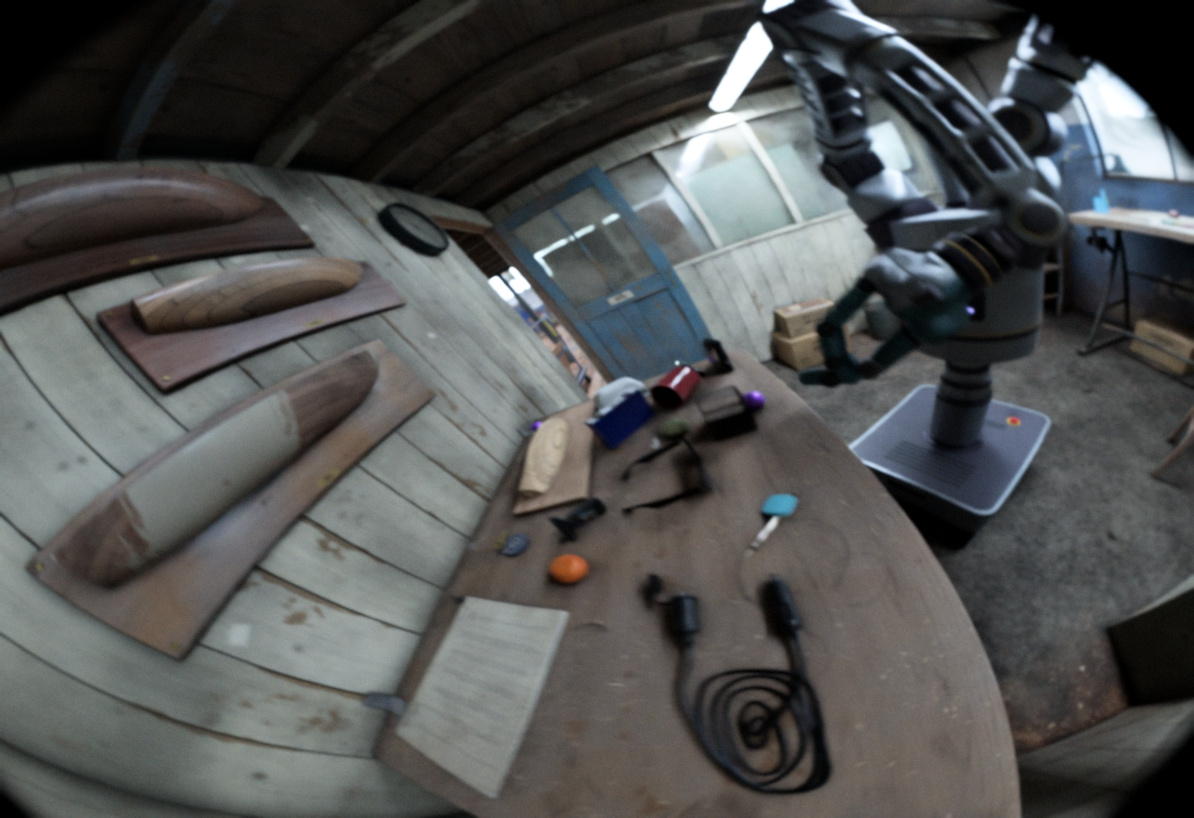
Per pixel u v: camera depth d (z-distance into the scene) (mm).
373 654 361
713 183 1344
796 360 1808
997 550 499
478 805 153
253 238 372
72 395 140
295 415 355
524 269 1877
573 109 726
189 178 176
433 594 509
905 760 70
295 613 308
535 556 497
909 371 1266
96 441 166
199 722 122
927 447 710
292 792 125
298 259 395
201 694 149
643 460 547
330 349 521
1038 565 371
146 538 169
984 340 358
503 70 405
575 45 316
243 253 369
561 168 1346
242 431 281
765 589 272
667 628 289
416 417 661
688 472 490
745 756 138
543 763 192
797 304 1715
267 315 399
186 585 205
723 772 132
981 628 387
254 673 217
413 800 217
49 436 112
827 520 295
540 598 412
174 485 203
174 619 173
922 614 161
